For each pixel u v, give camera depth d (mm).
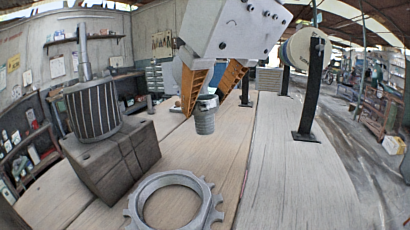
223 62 2233
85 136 142
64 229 76
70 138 156
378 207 433
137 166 188
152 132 218
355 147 1267
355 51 4952
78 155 122
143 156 200
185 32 107
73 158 118
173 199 165
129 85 2681
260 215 138
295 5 2847
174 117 419
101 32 1691
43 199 94
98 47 1824
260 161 229
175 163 232
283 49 385
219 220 136
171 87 2049
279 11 101
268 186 178
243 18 89
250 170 211
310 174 186
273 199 157
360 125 1764
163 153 258
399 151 747
